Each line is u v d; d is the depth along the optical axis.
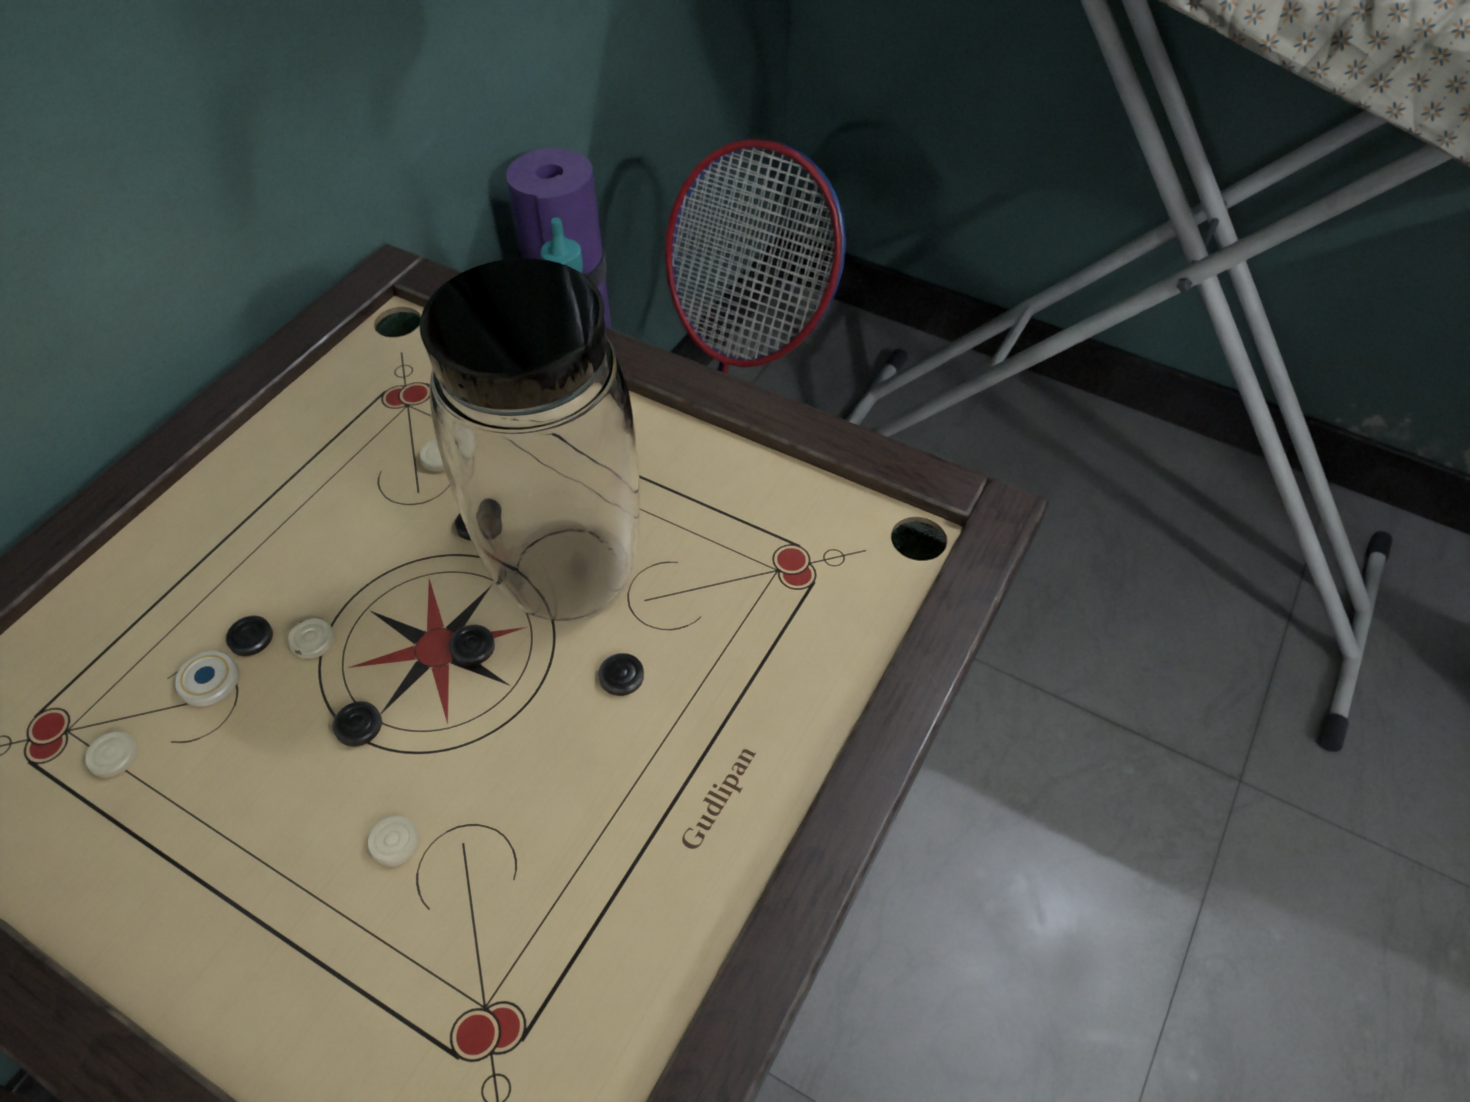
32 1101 1.047
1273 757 1.335
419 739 0.681
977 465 1.644
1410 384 1.456
